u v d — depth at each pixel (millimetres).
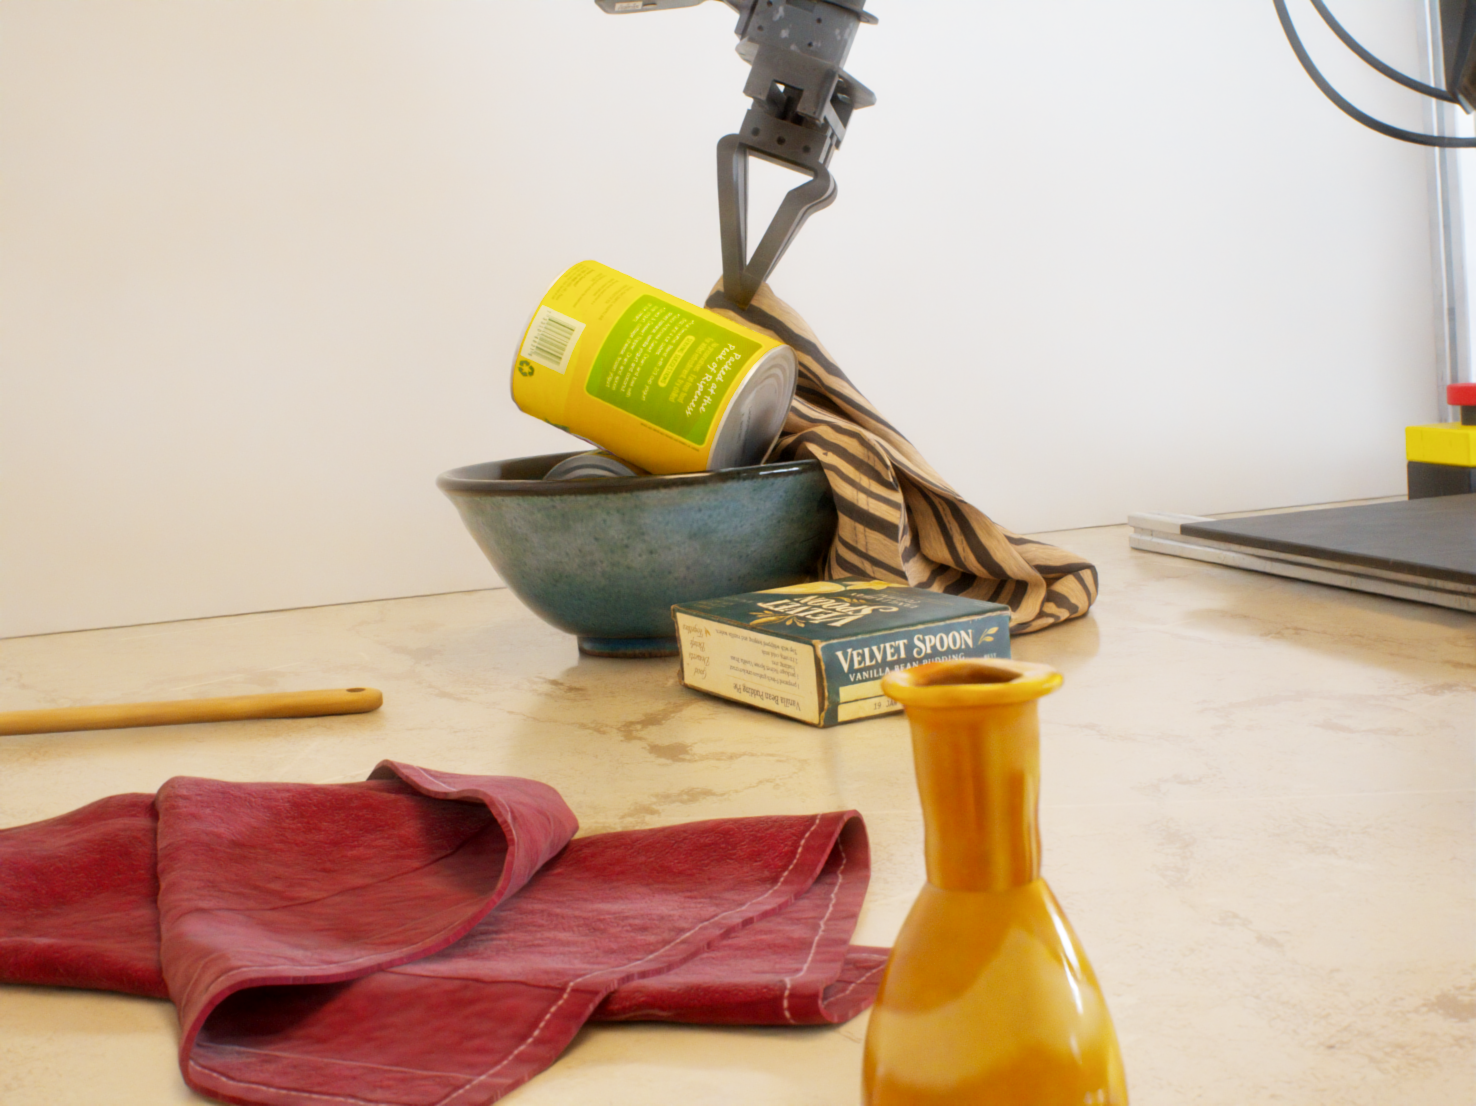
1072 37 1411
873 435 1051
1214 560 1231
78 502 1254
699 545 996
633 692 955
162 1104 477
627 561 998
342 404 1295
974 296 1406
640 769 799
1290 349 1476
